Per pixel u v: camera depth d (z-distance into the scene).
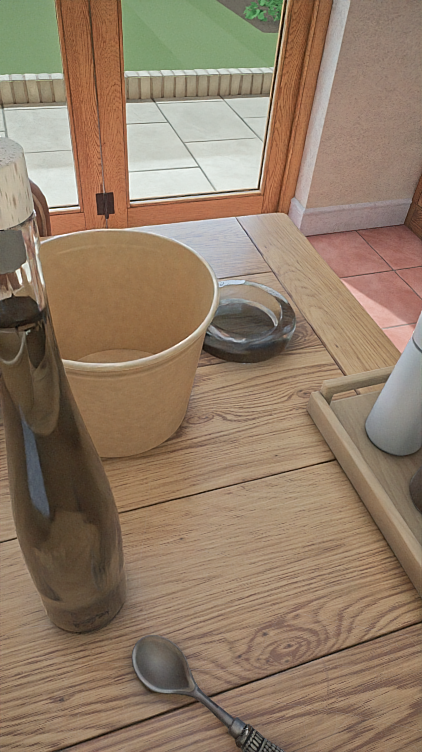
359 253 2.175
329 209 2.191
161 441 0.485
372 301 1.945
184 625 0.376
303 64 1.864
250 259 0.717
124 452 0.468
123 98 1.767
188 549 0.417
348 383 0.504
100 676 0.350
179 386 0.431
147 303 0.524
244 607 0.388
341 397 0.545
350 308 0.654
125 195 2.012
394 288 2.013
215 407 0.524
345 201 2.204
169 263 0.488
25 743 0.322
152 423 0.445
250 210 2.235
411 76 1.899
